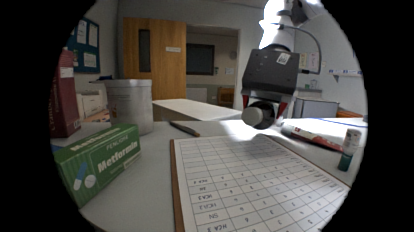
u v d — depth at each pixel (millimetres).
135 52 2186
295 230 105
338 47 1824
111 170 162
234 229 111
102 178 148
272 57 263
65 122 263
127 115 283
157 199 145
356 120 517
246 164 210
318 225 104
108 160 158
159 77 2414
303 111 1463
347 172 184
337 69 1904
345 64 1750
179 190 155
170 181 174
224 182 170
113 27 2077
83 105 936
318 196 142
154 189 159
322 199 136
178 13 2319
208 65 4642
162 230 111
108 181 157
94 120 854
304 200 138
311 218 114
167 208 134
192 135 325
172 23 2255
